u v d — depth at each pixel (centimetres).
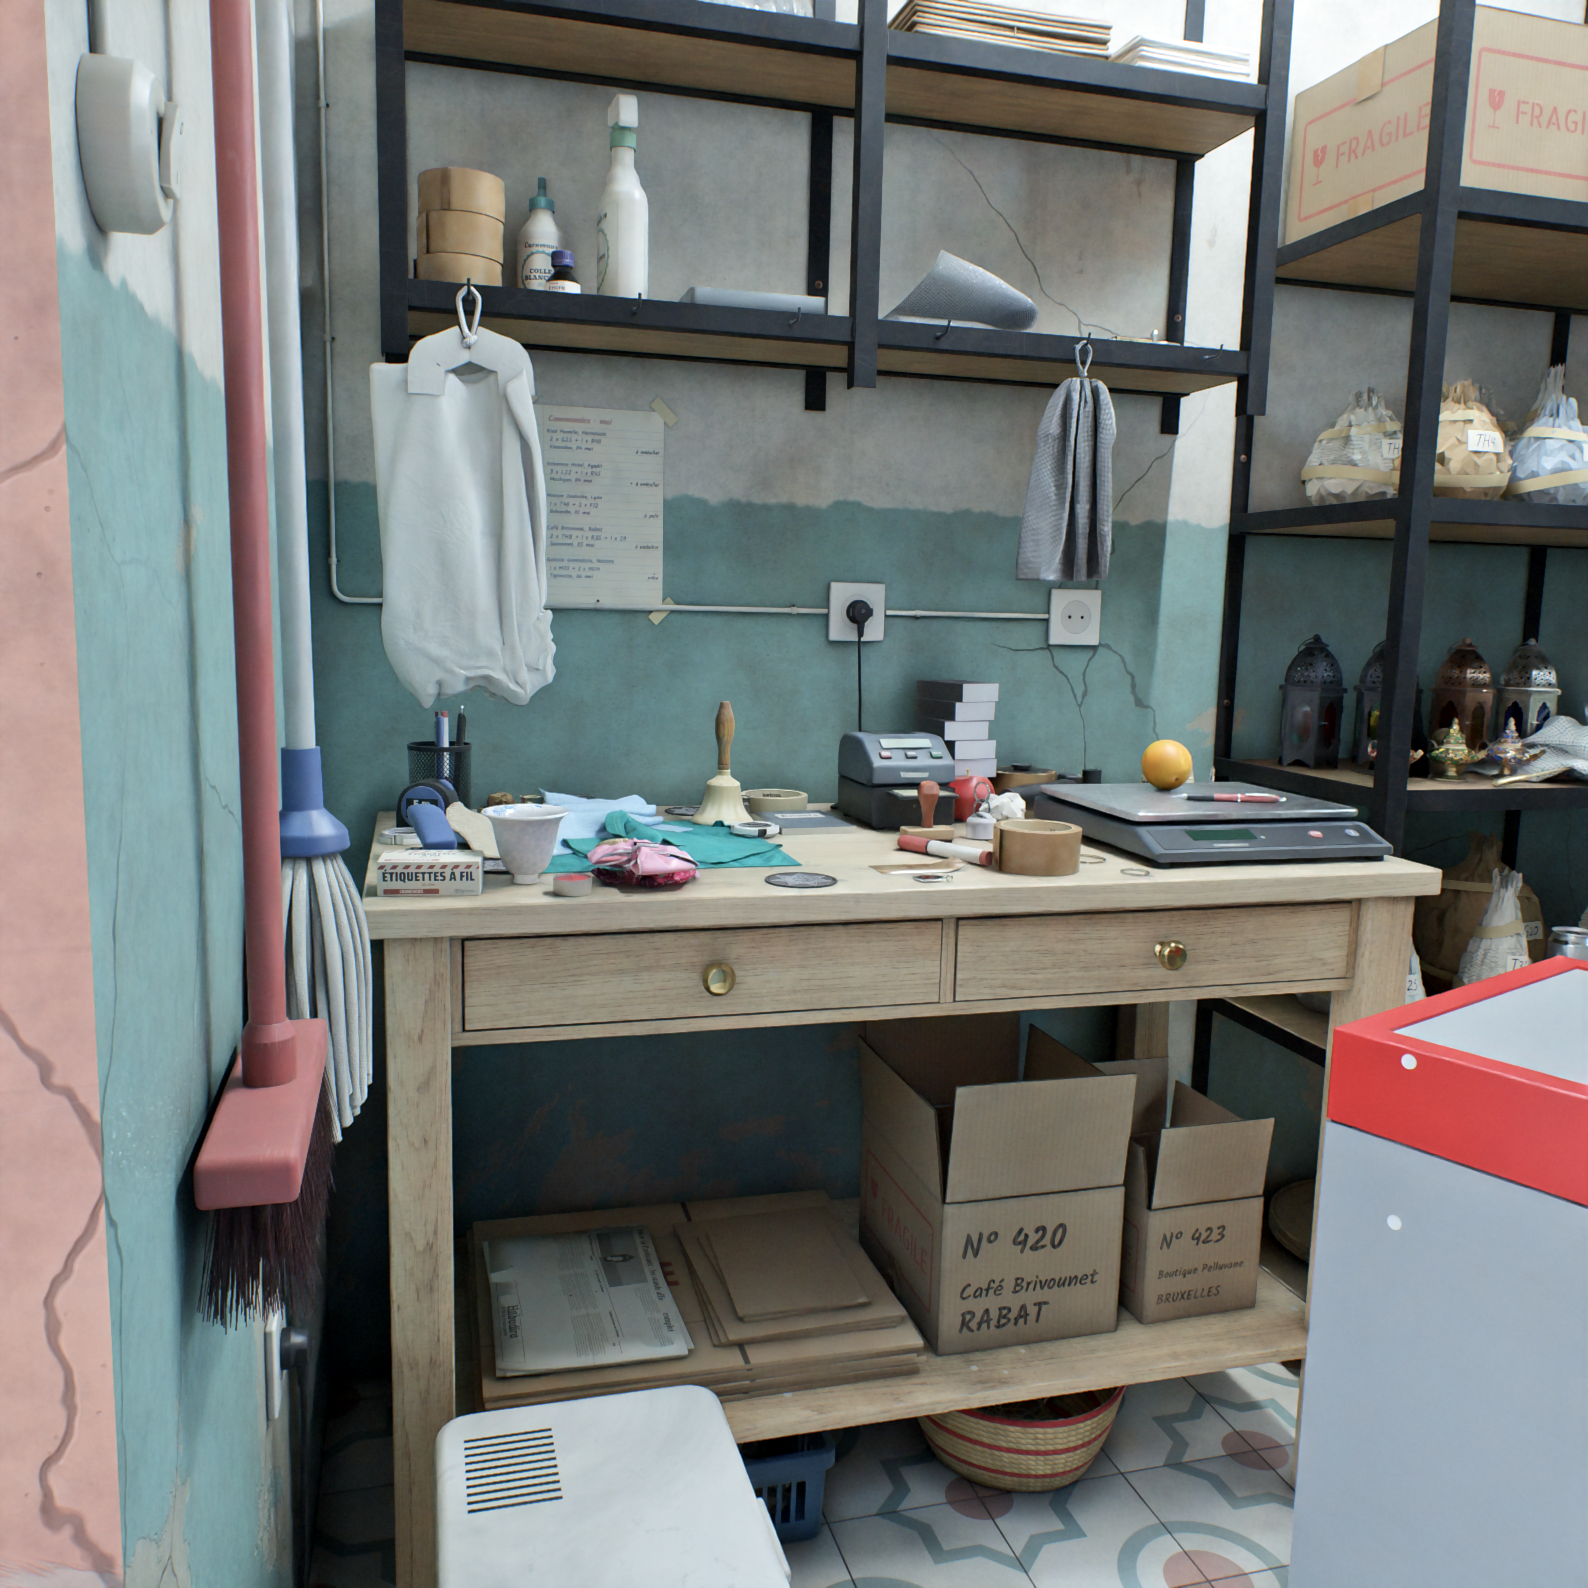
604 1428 125.0
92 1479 59.6
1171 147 192.7
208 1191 74.8
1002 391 195.2
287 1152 76.3
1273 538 210.8
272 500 130.4
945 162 188.2
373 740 178.2
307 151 166.2
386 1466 170.7
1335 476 194.2
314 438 171.1
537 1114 191.5
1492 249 183.9
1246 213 201.8
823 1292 161.4
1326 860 158.7
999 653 200.9
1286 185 202.9
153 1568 67.1
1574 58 173.0
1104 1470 173.3
